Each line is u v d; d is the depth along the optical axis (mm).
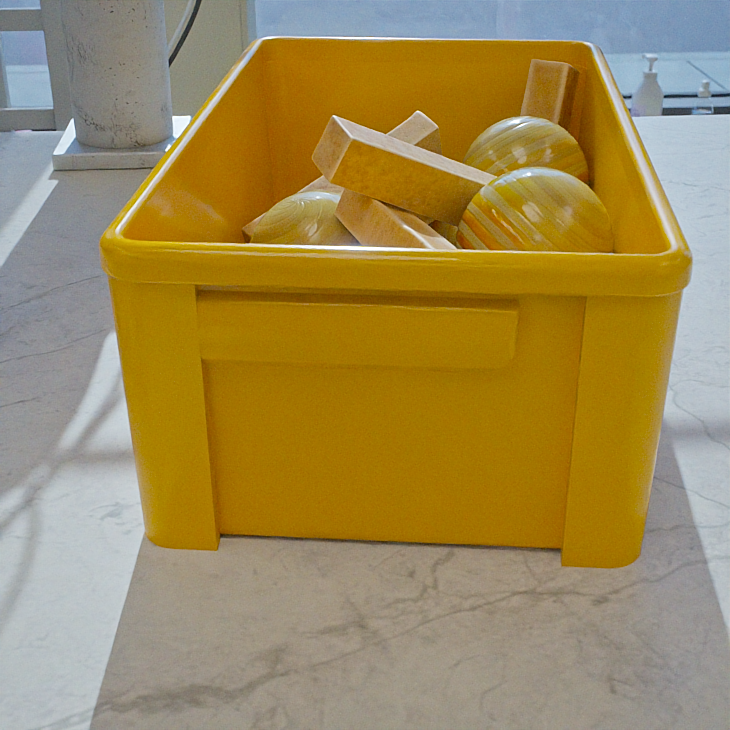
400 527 545
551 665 479
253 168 790
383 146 609
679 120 1198
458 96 840
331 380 507
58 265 859
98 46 1021
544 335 488
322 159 614
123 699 463
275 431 523
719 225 929
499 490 530
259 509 546
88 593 522
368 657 484
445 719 453
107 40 1018
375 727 449
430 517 540
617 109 660
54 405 673
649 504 583
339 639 494
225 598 518
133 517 574
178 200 590
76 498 589
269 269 474
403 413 513
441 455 522
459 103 842
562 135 730
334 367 503
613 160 654
